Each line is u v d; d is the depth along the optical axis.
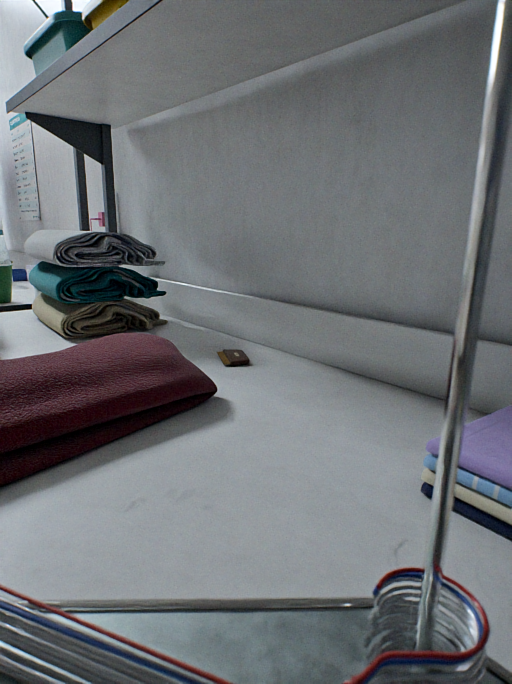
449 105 0.556
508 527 0.325
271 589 0.279
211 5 0.531
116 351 0.558
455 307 0.589
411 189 0.611
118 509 0.355
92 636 0.186
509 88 0.140
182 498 0.370
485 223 0.150
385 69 0.613
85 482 0.391
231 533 0.329
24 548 0.310
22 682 0.208
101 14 0.729
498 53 0.139
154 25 0.586
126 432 0.476
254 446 0.461
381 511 0.358
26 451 0.424
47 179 1.737
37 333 0.925
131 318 0.988
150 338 0.620
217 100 0.892
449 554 0.311
